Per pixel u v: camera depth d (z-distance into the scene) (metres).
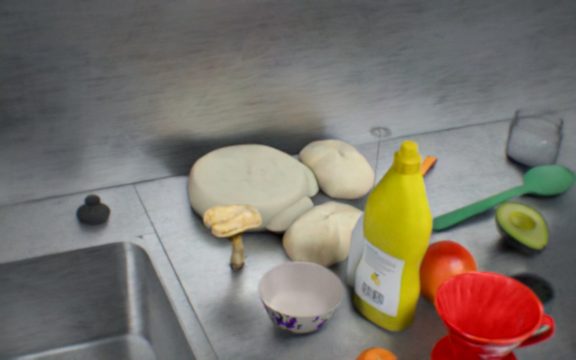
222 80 1.265
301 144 1.379
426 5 1.331
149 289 1.203
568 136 1.485
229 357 1.020
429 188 1.331
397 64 1.368
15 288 1.163
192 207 1.245
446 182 1.347
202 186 1.220
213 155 1.288
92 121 1.220
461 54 1.406
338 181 1.277
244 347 1.035
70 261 1.174
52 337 1.230
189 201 1.270
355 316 1.090
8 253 1.149
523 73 1.478
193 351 1.026
